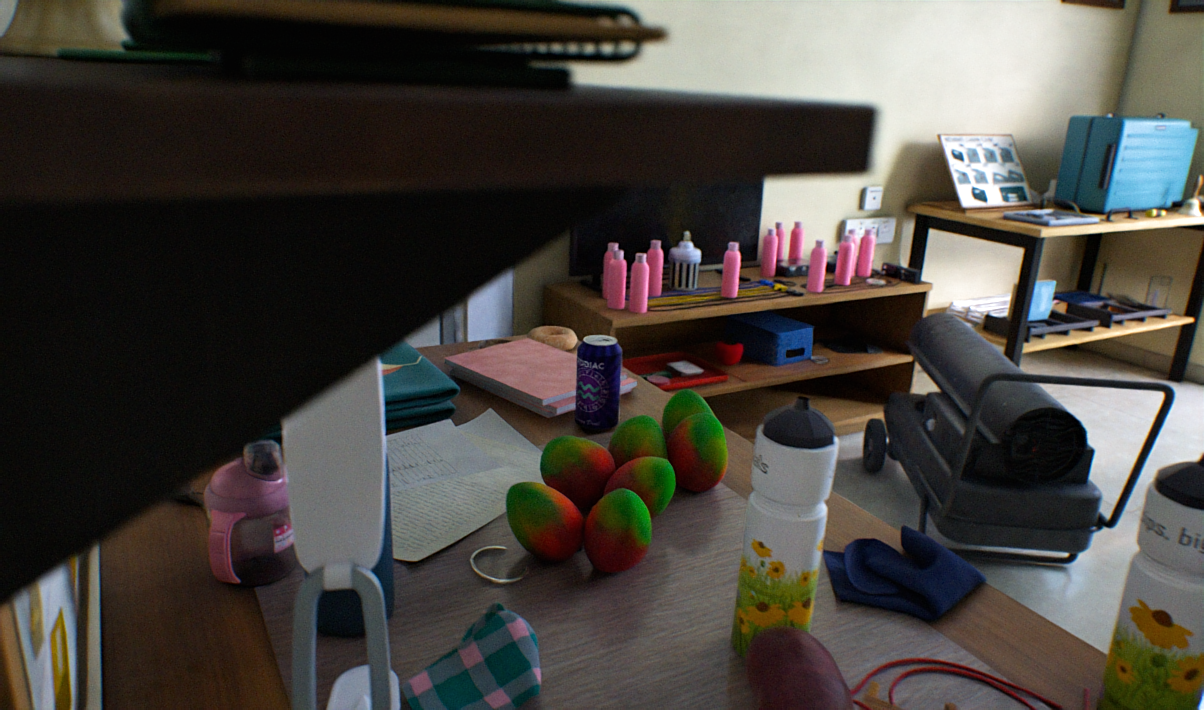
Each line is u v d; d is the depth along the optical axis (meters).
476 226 0.242
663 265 2.820
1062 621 2.064
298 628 0.478
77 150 0.134
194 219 0.207
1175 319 3.687
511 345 1.399
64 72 0.182
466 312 2.091
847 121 0.208
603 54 0.226
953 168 3.324
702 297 2.691
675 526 0.912
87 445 0.210
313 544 0.485
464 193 0.238
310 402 0.234
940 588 0.780
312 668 0.485
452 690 0.653
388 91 0.155
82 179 0.135
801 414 0.653
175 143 0.140
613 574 0.820
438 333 2.011
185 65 0.374
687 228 2.823
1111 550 2.394
